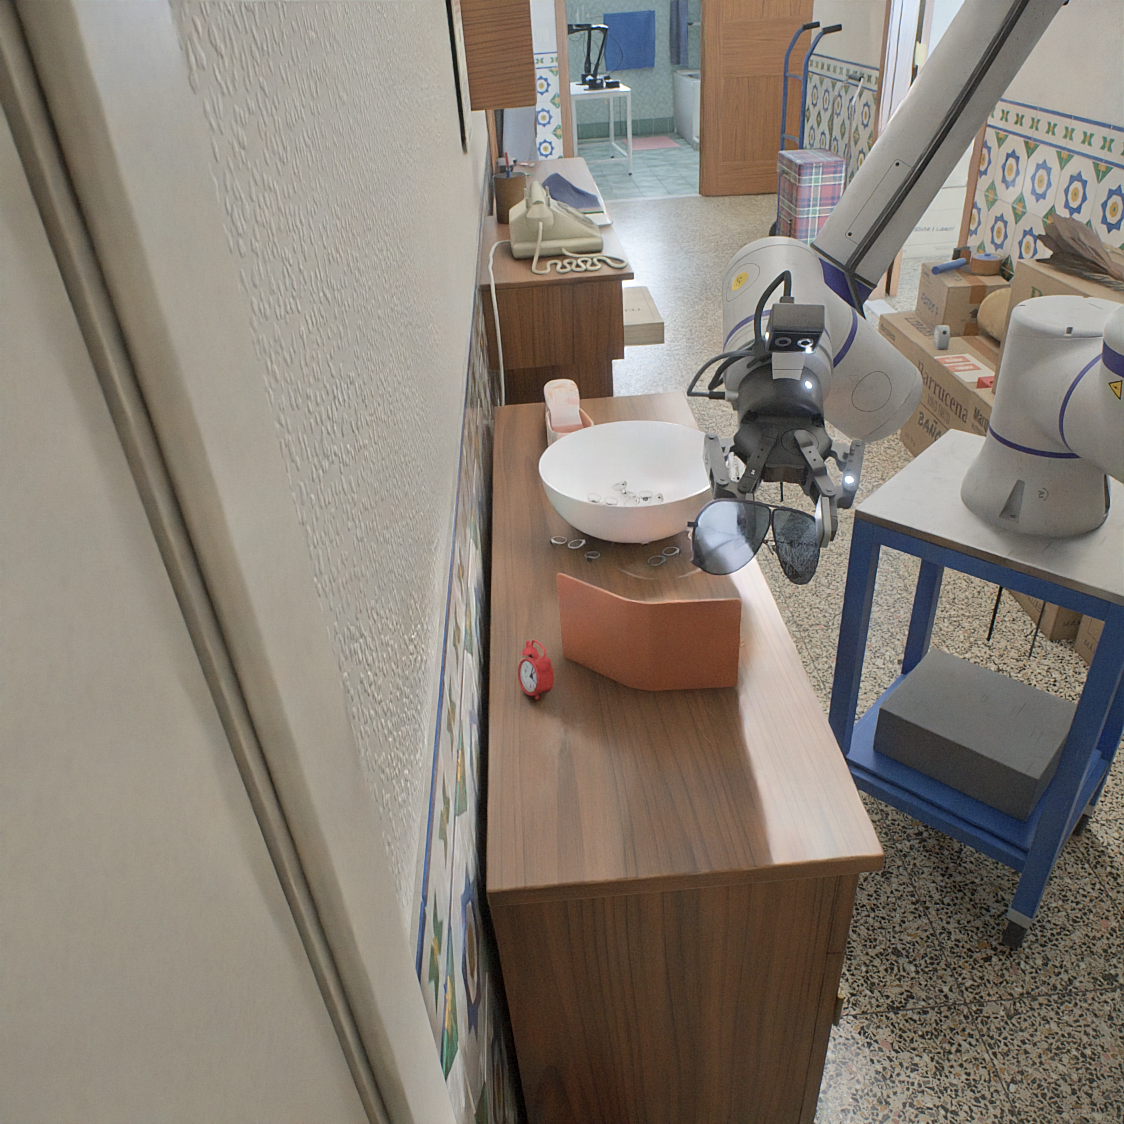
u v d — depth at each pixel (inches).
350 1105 13.52
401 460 23.31
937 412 110.25
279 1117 10.45
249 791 10.61
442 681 25.97
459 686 30.30
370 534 18.43
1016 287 88.81
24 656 6.25
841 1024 56.33
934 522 51.22
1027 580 47.72
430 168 37.52
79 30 6.73
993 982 57.90
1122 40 92.08
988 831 57.69
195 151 8.98
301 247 14.68
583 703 36.22
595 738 34.53
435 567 28.32
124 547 7.89
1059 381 44.55
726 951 32.32
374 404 20.12
